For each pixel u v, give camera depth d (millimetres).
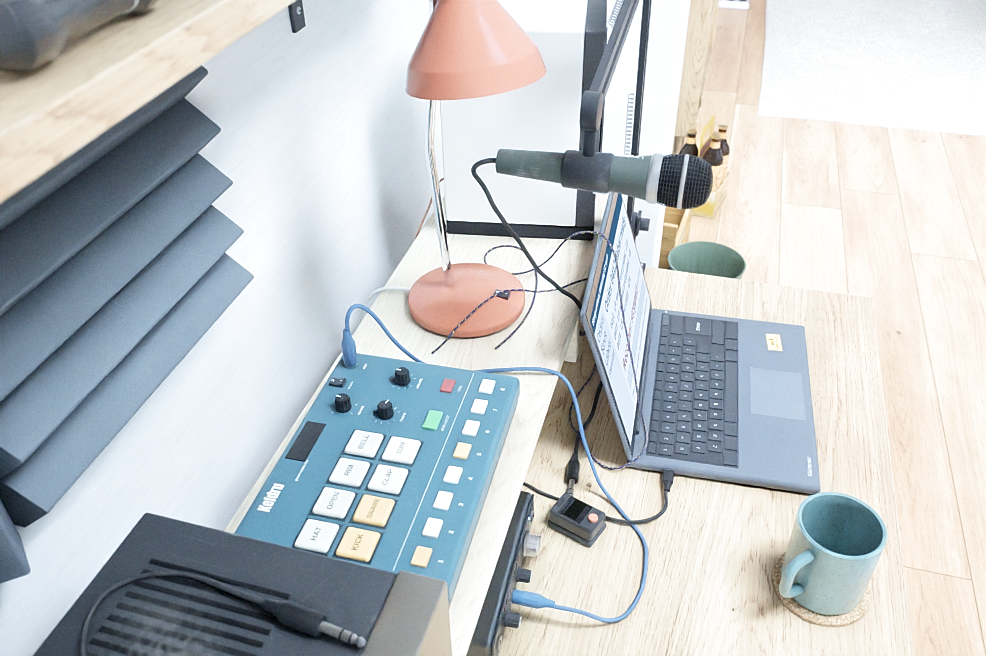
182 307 748
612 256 1038
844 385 1120
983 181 3072
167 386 778
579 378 1139
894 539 924
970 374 2251
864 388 1115
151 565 582
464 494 739
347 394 842
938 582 1748
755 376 1114
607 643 832
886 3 4634
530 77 753
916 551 1810
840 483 988
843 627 841
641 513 958
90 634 541
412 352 959
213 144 790
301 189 972
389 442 785
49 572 664
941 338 2371
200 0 429
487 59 734
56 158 335
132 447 742
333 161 1042
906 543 1826
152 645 534
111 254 640
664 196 759
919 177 3103
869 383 1123
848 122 3474
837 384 1122
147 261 657
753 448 1013
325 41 973
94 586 569
